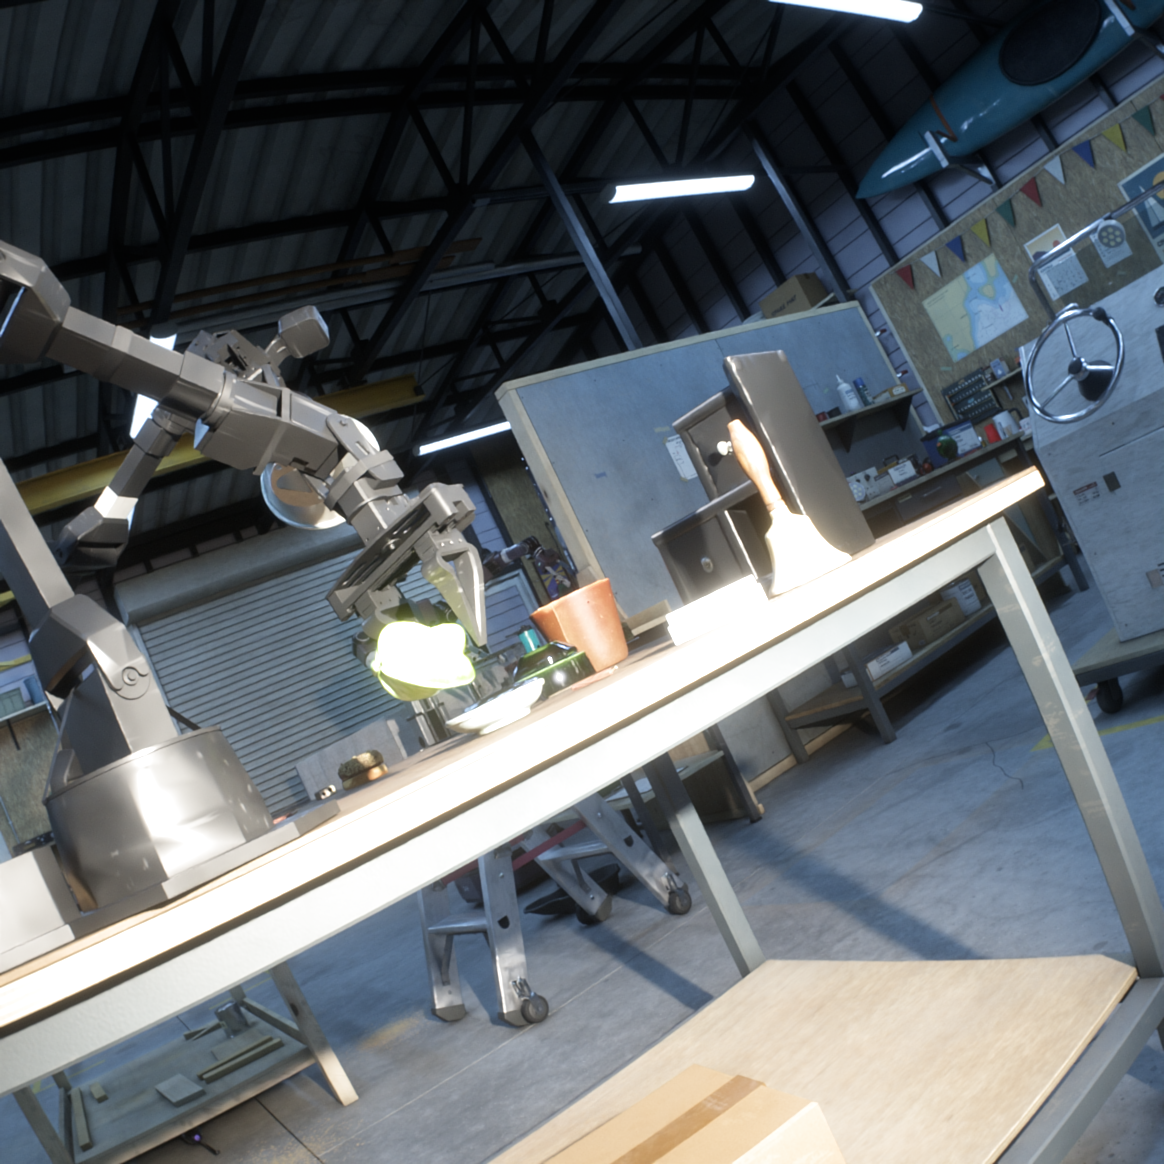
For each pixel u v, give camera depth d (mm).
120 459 5985
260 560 9195
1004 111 5444
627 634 1488
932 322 6727
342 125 5489
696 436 1045
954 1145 862
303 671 9431
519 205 7263
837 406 5070
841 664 4543
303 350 1071
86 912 542
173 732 567
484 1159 1764
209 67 3379
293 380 7832
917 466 4817
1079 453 2592
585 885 3182
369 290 5765
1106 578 2645
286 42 4427
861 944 2015
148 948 475
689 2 5625
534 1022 2444
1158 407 2357
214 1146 2414
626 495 4201
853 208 7000
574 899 3173
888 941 1960
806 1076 1161
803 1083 1146
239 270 6181
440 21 4862
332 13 4336
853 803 3167
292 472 902
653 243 8609
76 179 4604
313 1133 2263
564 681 1089
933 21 5889
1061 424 2628
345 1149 2079
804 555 856
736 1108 836
